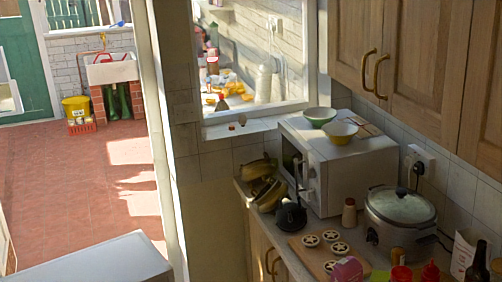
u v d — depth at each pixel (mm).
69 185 4287
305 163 2127
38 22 5174
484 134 1255
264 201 2089
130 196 4115
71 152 4848
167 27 2084
